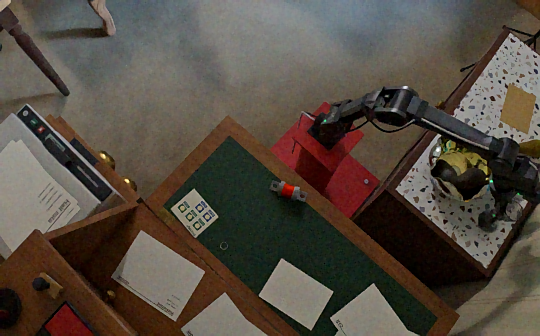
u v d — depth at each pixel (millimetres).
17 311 803
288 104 2113
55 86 2014
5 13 1478
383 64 2188
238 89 2134
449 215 1322
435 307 1116
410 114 1026
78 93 2123
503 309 1072
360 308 1111
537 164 970
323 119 1364
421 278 1729
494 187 1080
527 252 1178
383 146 2053
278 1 2298
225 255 1153
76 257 1072
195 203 1193
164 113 2093
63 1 2298
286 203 1197
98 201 1159
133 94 2123
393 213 1449
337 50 2209
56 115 2087
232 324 1097
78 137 1410
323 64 2182
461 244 1294
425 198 1338
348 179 1989
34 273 839
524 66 1491
